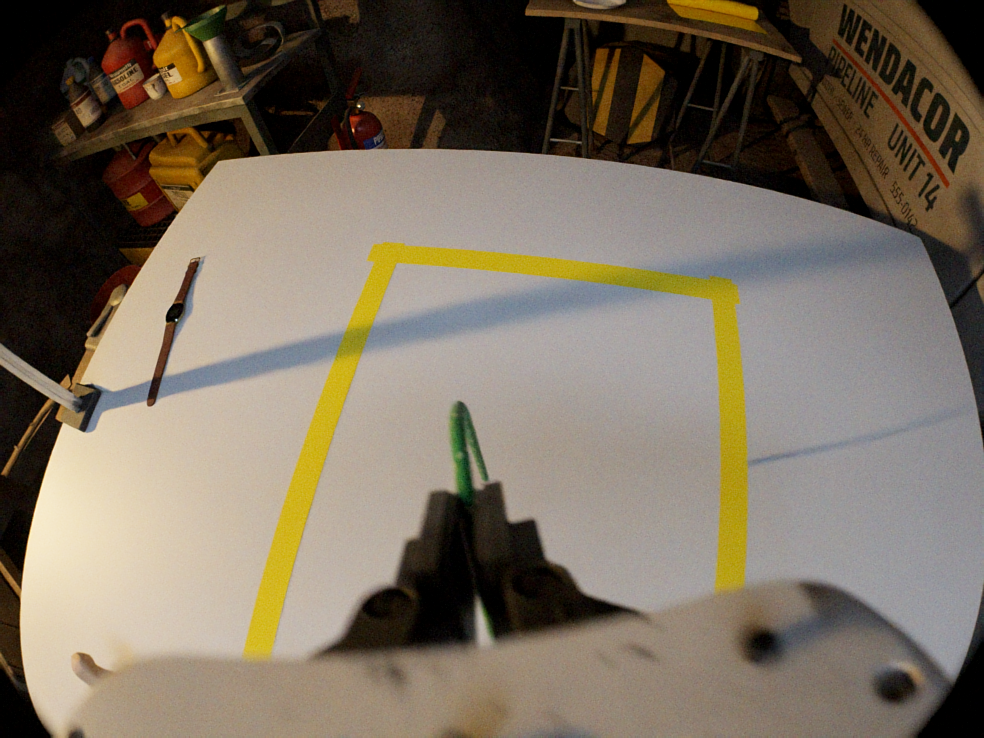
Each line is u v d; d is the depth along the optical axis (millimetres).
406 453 383
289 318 465
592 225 495
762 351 401
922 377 365
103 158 1691
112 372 456
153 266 541
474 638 89
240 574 337
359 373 425
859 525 308
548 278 461
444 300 458
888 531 298
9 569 637
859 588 280
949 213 568
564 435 380
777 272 447
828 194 1097
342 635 62
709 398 383
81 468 394
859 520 310
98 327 912
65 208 1531
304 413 409
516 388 404
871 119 828
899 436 339
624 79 1533
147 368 453
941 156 555
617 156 1803
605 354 414
